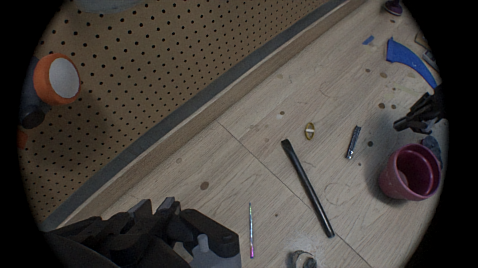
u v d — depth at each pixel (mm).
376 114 595
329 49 763
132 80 380
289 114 644
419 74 644
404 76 649
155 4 312
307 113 635
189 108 592
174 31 372
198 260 83
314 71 717
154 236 97
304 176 521
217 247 84
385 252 415
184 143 642
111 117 399
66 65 235
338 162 544
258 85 723
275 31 589
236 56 546
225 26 449
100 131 400
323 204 498
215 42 462
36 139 303
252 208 521
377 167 518
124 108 408
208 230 97
